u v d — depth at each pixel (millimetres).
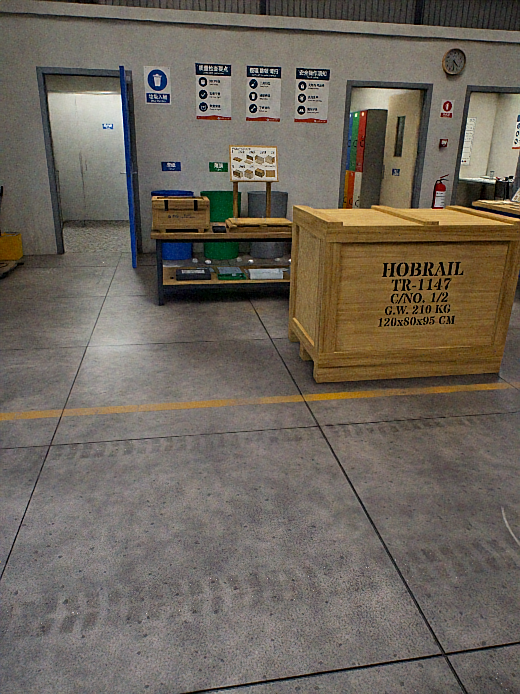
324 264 2897
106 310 4423
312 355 3223
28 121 6017
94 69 5945
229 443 2494
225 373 3255
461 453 2452
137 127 6234
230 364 3390
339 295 2999
